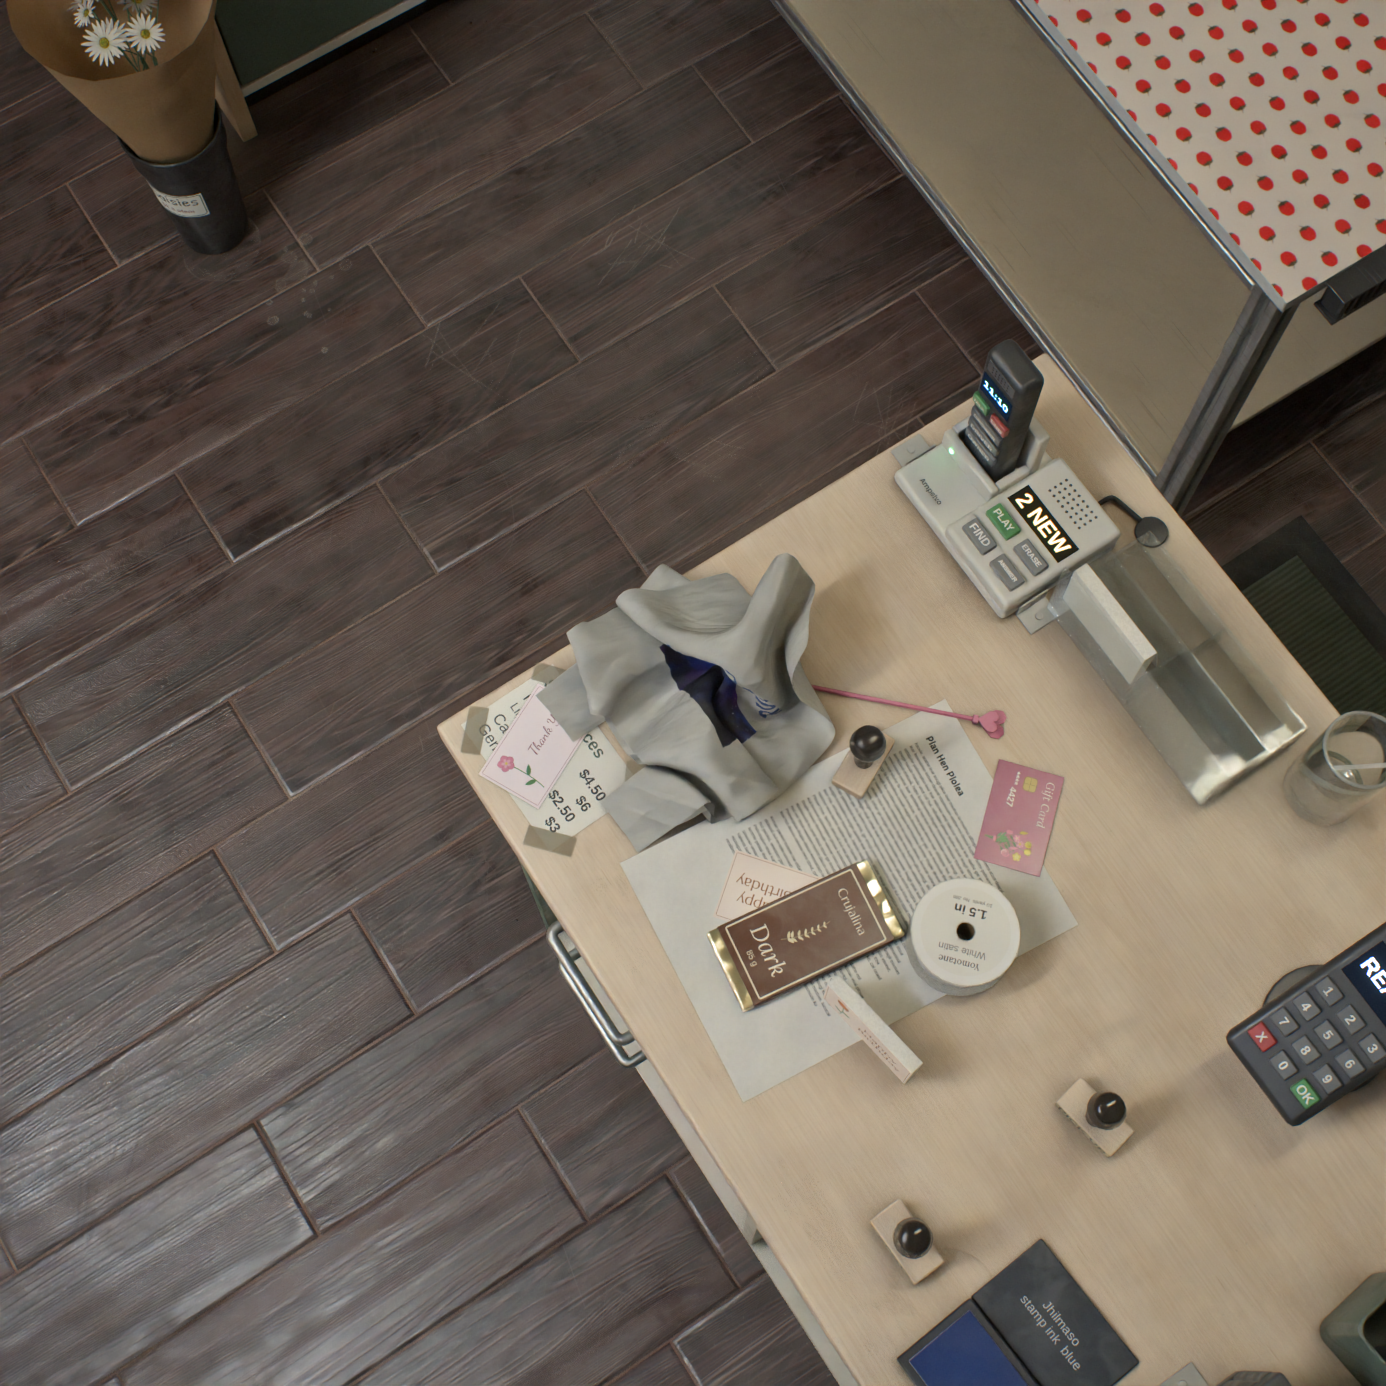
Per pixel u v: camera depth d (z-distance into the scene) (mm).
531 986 2405
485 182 2789
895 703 1551
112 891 2446
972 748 1543
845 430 2657
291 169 2797
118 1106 2358
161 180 2544
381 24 2849
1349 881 1507
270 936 2427
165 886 2448
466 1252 2300
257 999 2400
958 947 1446
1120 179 2520
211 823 2475
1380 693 2525
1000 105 2557
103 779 2494
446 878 2451
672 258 2747
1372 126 1974
